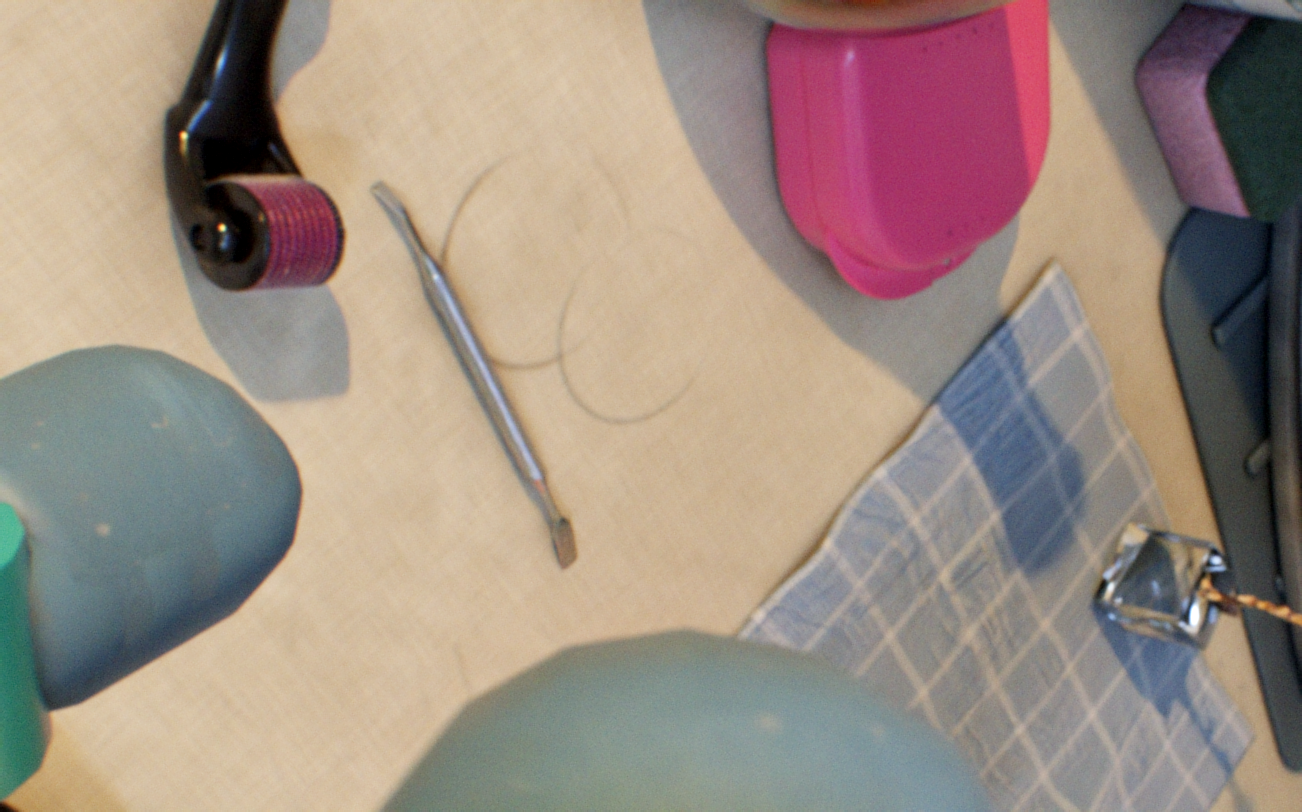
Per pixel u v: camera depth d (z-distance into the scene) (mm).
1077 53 660
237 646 493
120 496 115
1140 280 724
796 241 591
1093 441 729
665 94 539
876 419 641
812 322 606
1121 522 759
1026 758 760
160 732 484
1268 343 784
